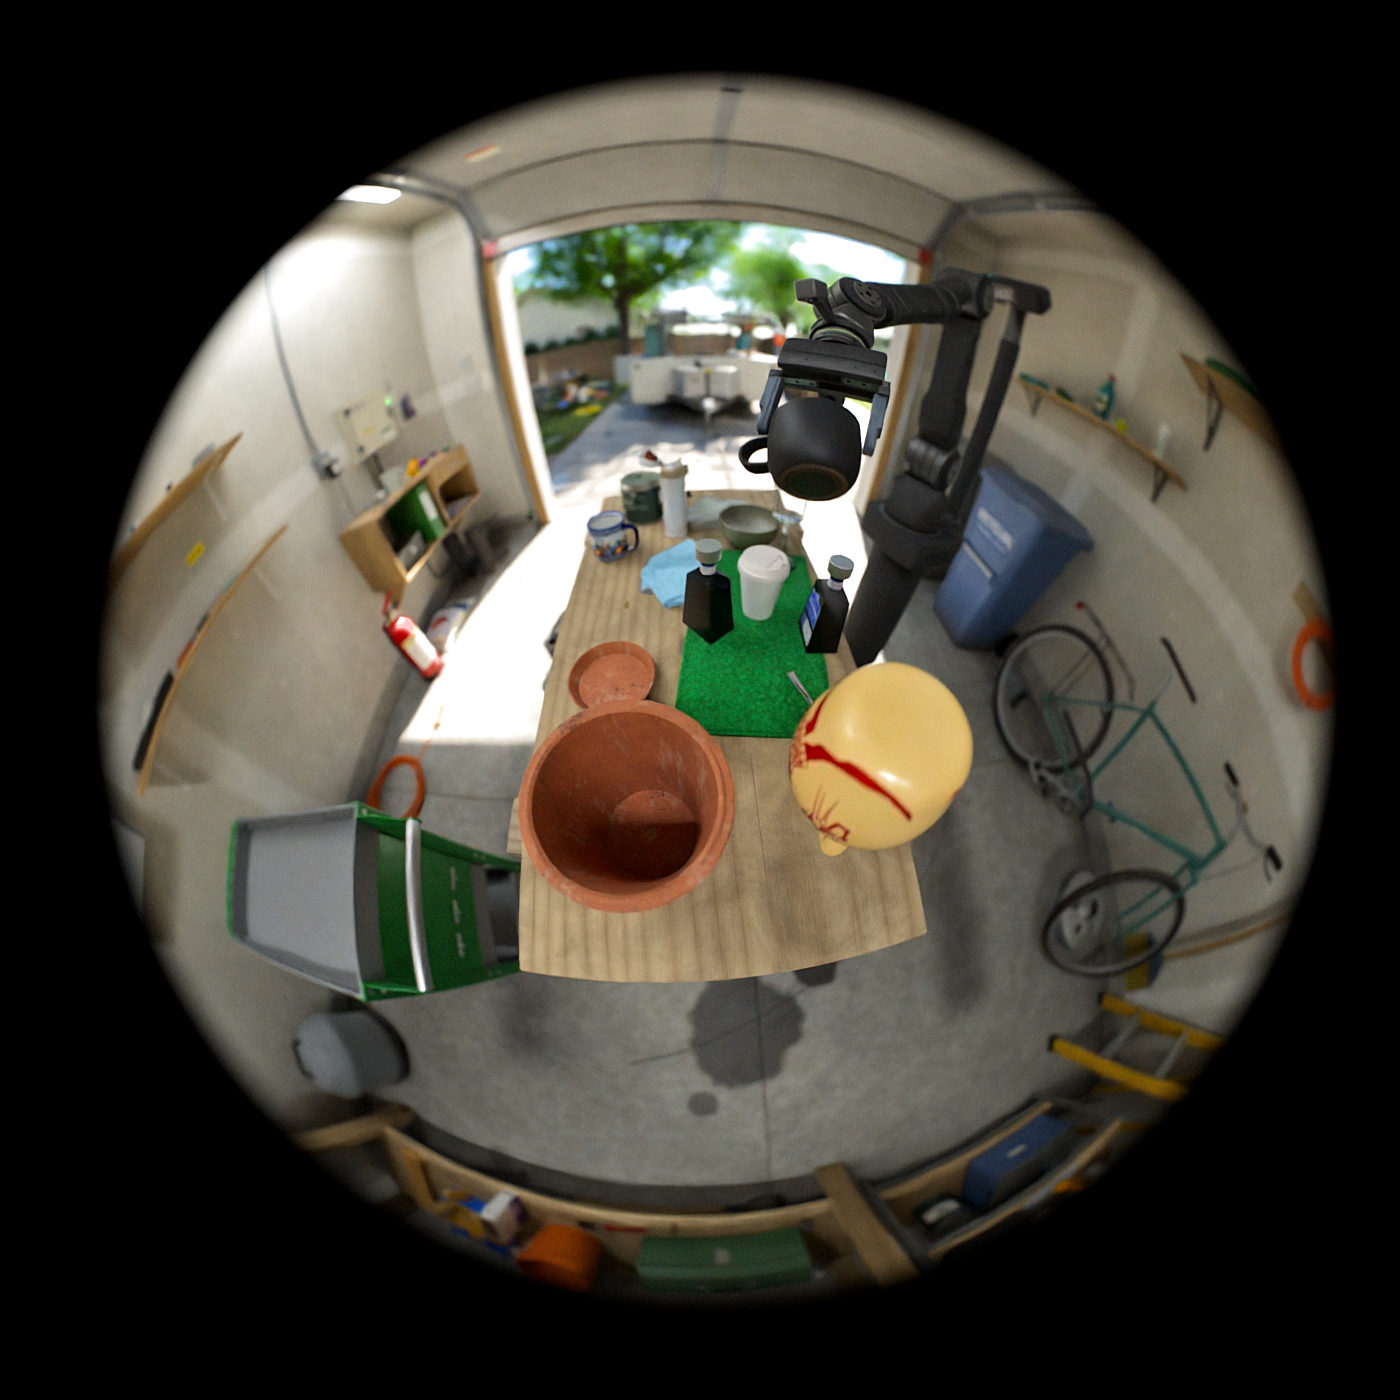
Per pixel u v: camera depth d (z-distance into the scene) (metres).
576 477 2.785
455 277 0.593
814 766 0.242
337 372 0.442
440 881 0.535
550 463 3.116
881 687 0.231
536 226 0.485
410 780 1.152
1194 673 0.458
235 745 0.380
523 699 1.408
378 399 0.736
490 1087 0.500
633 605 0.677
